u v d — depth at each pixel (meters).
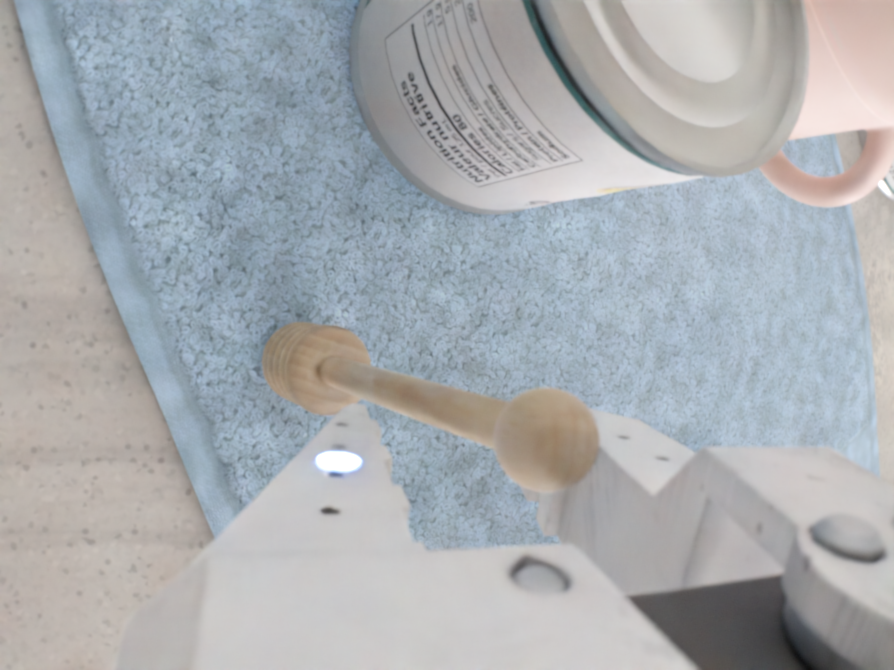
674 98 0.120
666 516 0.068
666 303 0.234
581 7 0.107
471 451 0.196
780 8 0.137
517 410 0.074
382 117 0.164
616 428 0.102
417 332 0.185
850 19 0.147
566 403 0.073
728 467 0.058
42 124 0.137
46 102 0.134
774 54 0.135
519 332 0.202
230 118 0.156
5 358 0.137
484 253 0.194
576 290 0.212
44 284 0.141
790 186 0.216
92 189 0.141
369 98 0.165
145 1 0.142
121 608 0.153
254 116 0.158
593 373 0.218
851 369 0.307
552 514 0.103
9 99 0.133
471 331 0.194
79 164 0.139
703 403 0.248
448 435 0.192
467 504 0.197
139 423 0.154
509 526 0.205
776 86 0.137
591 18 0.108
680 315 0.238
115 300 0.146
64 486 0.146
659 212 0.229
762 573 0.065
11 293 0.137
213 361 0.158
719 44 0.126
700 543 0.062
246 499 0.164
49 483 0.144
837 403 0.302
